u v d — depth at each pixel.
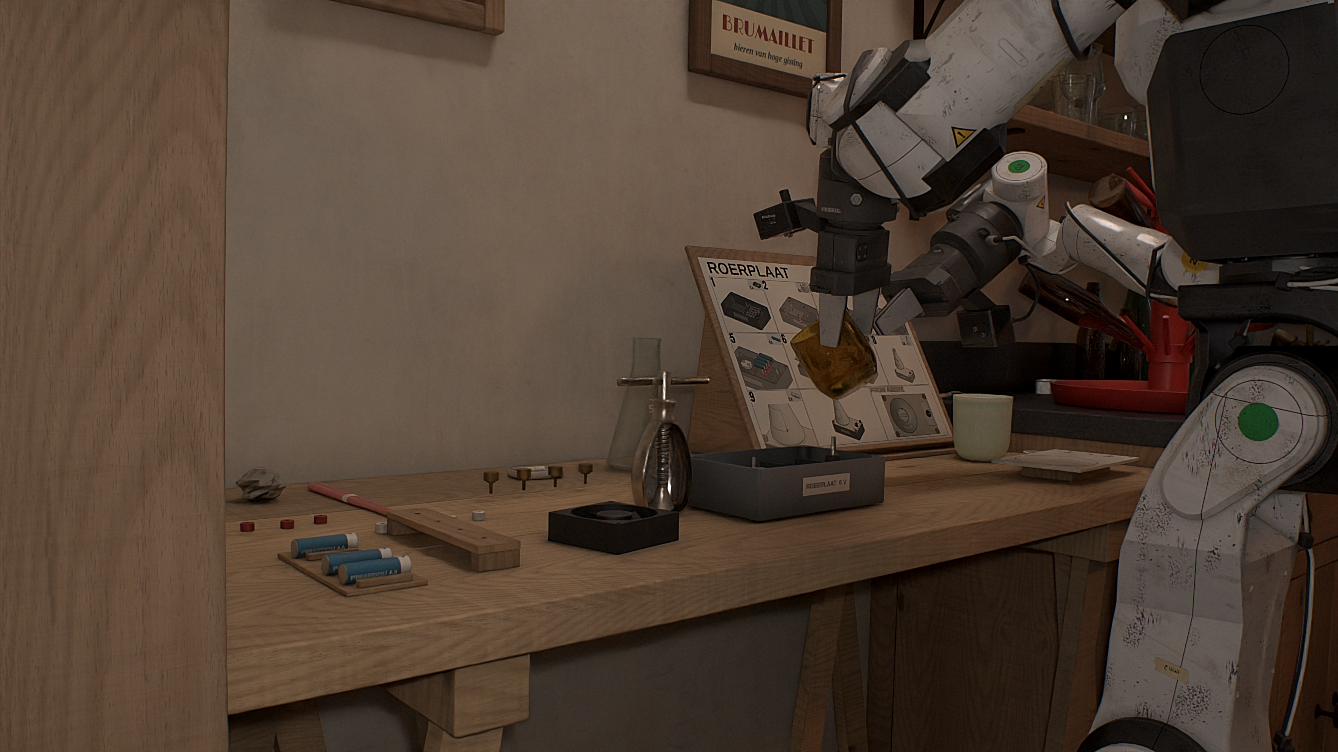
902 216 1.850
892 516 1.028
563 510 0.888
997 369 2.033
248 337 1.125
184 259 0.485
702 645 1.584
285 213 1.145
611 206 1.435
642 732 1.515
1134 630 0.886
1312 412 0.747
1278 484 0.774
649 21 1.462
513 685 0.711
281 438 1.154
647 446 0.979
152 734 0.484
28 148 0.440
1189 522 0.822
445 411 1.285
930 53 0.766
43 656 0.453
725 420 1.413
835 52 1.684
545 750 1.405
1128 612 0.890
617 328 1.451
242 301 1.119
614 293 1.445
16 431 0.443
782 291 1.515
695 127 1.527
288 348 1.155
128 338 0.471
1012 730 1.619
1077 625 1.272
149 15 0.469
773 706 1.693
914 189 0.846
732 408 1.402
